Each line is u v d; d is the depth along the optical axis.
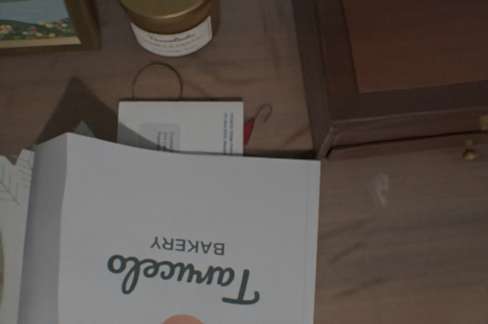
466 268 0.526
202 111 0.547
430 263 0.527
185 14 0.472
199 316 0.511
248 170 0.533
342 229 0.533
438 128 0.479
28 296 0.507
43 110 0.553
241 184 0.531
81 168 0.496
